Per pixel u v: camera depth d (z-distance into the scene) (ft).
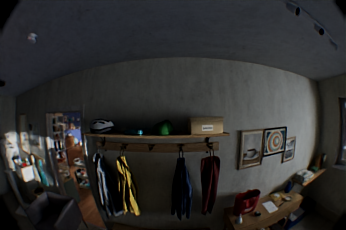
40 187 3.469
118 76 3.735
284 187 3.648
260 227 2.344
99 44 2.441
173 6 1.585
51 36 1.365
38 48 1.435
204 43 2.862
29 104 3.733
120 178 3.162
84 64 3.325
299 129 3.694
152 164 3.687
